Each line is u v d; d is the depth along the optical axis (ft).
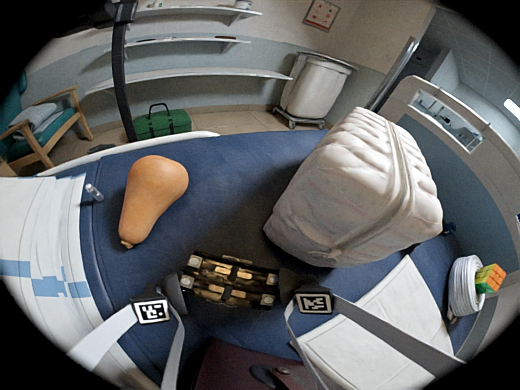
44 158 1.261
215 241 0.556
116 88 0.986
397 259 0.655
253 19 2.200
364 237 0.296
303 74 3.799
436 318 0.391
